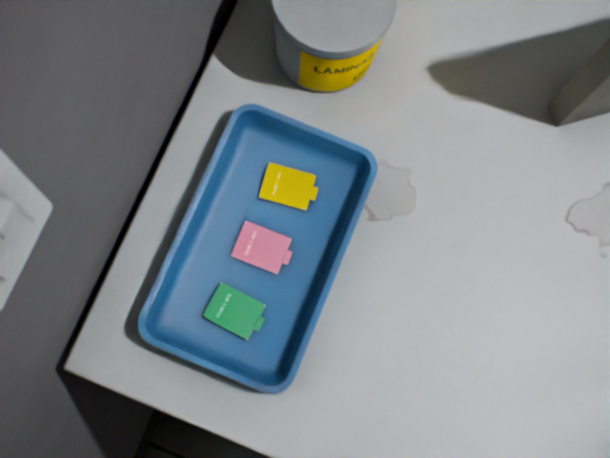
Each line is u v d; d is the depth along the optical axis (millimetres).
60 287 603
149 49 584
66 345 685
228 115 721
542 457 668
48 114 451
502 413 674
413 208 711
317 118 725
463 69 746
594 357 691
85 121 514
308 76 696
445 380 678
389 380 675
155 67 616
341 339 680
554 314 697
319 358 675
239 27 741
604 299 703
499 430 671
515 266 705
